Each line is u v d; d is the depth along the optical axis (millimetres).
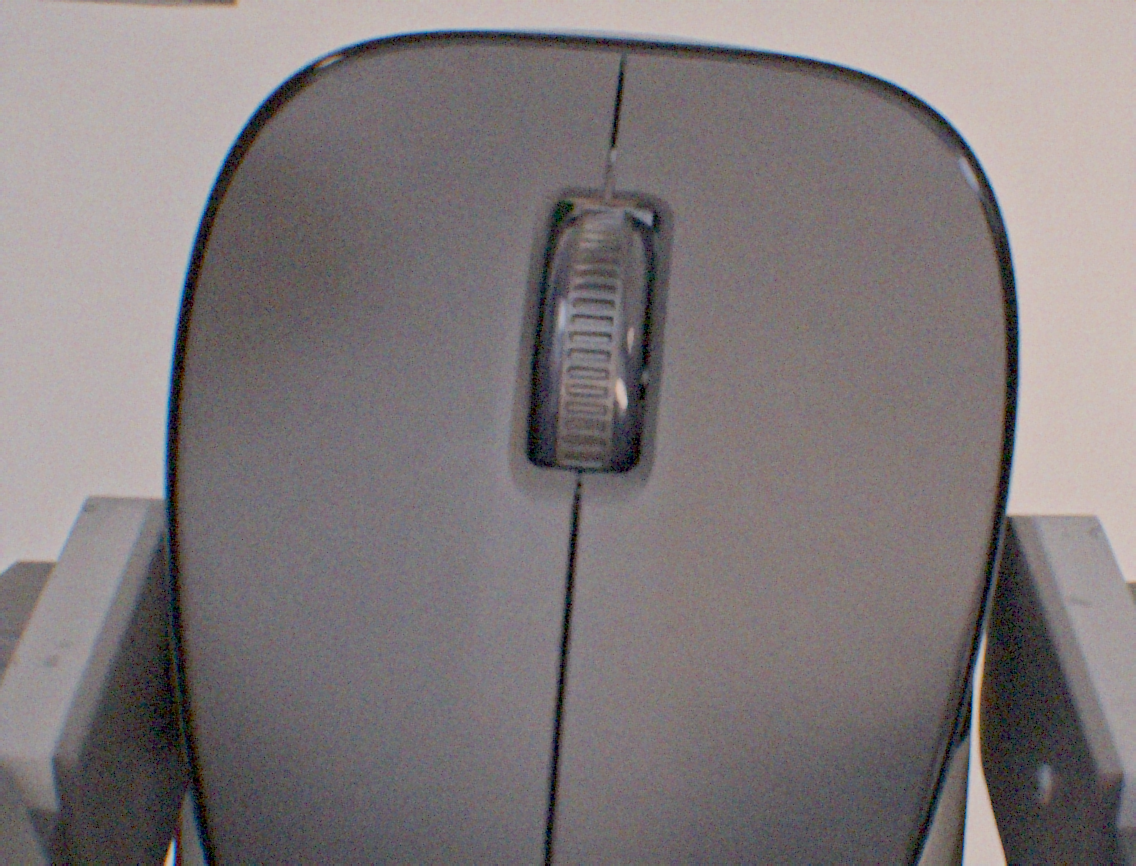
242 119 417
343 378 151
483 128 160
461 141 159
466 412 148
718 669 143
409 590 144
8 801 118
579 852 140
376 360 151
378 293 153
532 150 158
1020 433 422
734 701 143
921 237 160
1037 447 423
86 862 127
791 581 146
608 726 141
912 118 165
